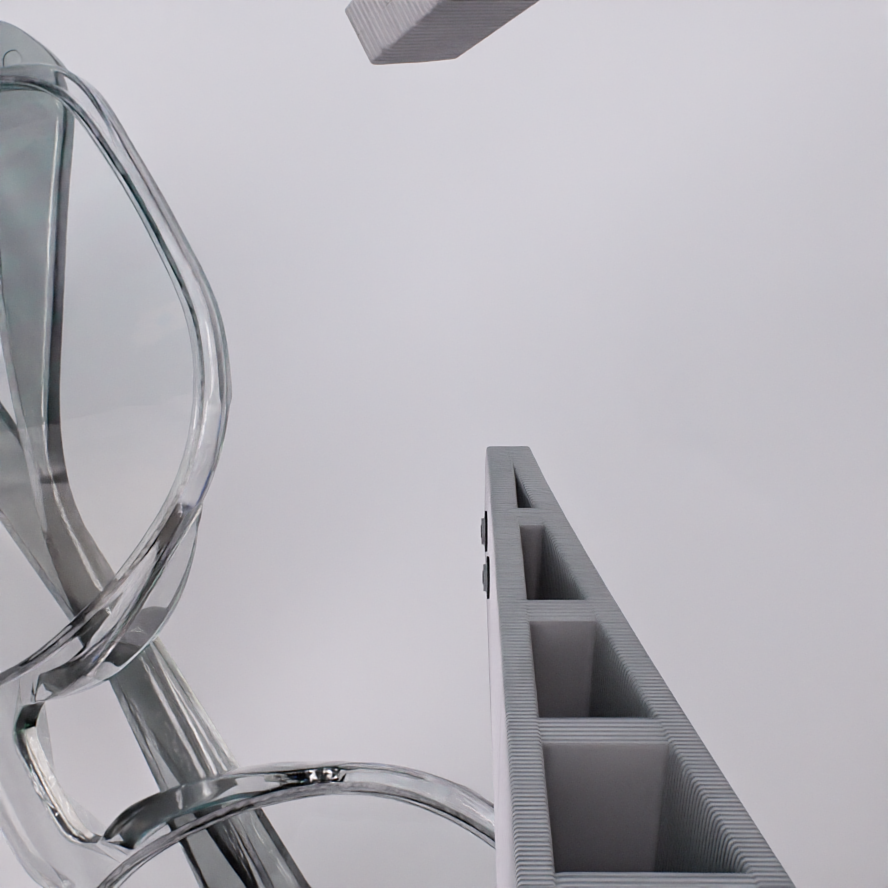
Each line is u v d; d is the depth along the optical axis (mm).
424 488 182
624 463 184
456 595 180
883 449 187
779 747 178
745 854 86
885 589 183
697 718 178
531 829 87
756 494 185
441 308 187
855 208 194
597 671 109
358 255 188
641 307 189
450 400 185
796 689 180
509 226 190
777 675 180
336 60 194
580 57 196
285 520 180
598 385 186
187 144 190
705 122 195
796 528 184
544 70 195
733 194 193
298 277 187
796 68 197
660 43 197
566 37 196
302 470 182
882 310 191
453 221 190
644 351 188
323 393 184
